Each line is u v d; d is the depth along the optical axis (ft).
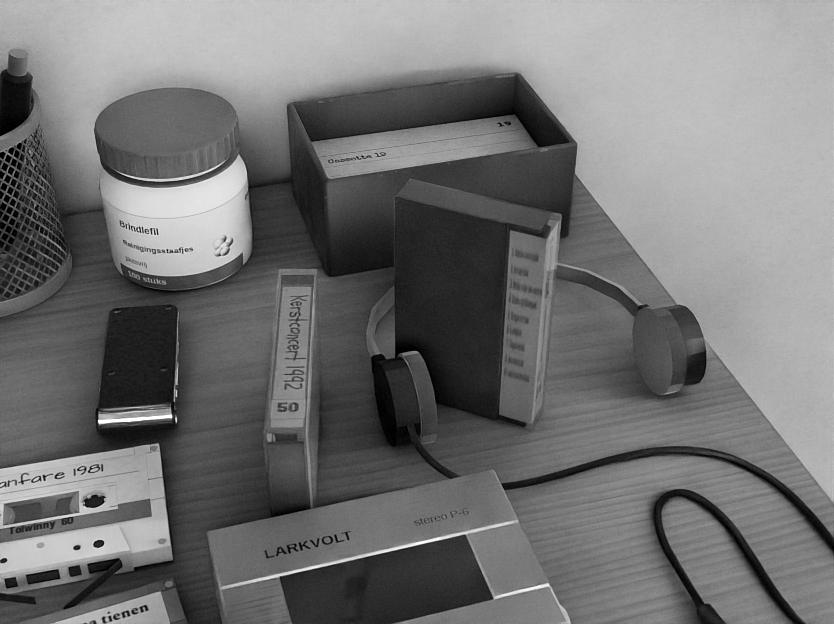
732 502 1.738
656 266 2.940
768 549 1.669
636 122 2.672
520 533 1.535
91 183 2.373
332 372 1.958
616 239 2.263
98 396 1.909
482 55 2.461
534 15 2.442
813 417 3.458
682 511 1.723
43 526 1.650
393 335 2.034
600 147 2.683
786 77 2.721
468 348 1.806
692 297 3.038
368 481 1.766
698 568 1.642
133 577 1.624
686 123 2.714
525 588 1.468
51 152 2.311
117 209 2.045
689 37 2.582
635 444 1.830
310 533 1.531
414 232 1.725
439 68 2.449
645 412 1.887
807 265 3.091
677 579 1.626
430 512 1.561
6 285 2.122
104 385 1.853
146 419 1.818
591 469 1.788
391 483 1.763
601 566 1.643
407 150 2.280
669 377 1.850
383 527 1.540
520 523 1.703
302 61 2.352
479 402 1.859
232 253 2.123
